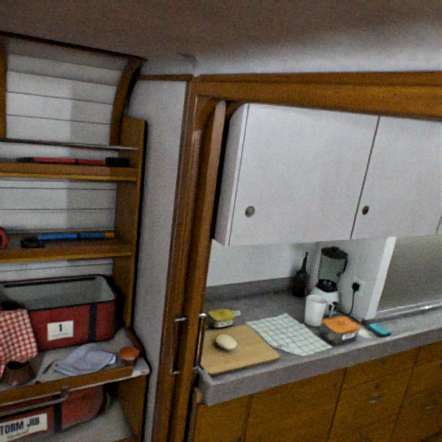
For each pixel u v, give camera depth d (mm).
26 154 1651
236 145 1213
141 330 1741
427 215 1772
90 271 1948
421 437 2554
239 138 1197
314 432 1942
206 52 1045
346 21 563
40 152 1674
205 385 1504
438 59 553
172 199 1394
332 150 1384
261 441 1762
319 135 1335
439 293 2438
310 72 761
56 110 1628
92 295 1909
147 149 1595
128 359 1584
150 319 1635
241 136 1195
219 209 1317
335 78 703
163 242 1481
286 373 1670
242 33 751
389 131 1488
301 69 799
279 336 1921
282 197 1344
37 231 1770
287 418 1800
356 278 2181
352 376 1944
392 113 625
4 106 1526
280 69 855
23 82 1506
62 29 1012
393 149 1530
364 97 658
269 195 1315
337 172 1428
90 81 1591
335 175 1428
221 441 1634
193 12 634
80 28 956
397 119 1488
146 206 1629
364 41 627
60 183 1751
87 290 1890
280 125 1248
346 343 1941
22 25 1037
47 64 1468
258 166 1258
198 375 1553
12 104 1547
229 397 1550
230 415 1609
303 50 758
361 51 652
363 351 1893
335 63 716
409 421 2398
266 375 1613
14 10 832
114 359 1606
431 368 2315
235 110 1207
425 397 2398
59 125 1665
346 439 2110
